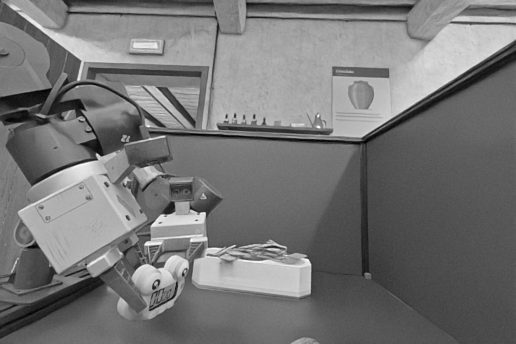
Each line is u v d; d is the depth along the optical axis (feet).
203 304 1.863
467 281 1.517
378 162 2.795
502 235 1.314
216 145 3.331
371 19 6.875
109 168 0.758
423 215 1.965
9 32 0.631
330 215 3.077
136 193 3.238
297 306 1.939
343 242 3.007
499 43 6.652
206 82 6.801
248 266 2.162
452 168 1.691
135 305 0.677
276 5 7.190
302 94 6.622
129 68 6.989
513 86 1.301
